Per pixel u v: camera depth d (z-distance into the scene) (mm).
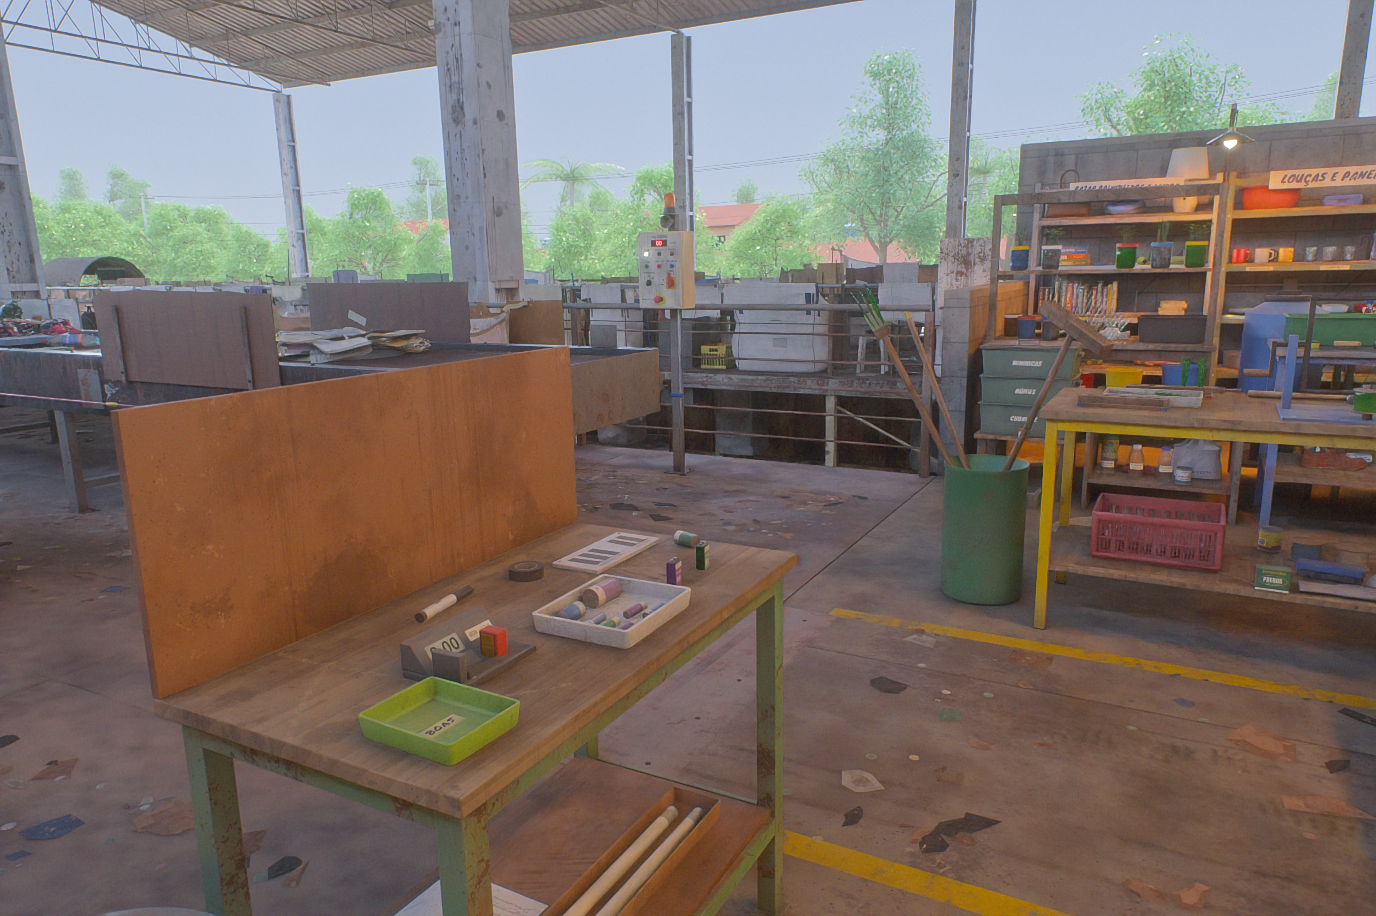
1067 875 1980
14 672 3095
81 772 2468
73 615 3596
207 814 1236
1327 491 5079
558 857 1688
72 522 4934
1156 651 3081
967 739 2540
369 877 2016
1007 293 6288
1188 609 3437
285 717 1149
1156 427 2981
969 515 3455
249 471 1287
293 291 14445
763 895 1869
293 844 2137
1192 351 4952
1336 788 2288
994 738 2543
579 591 1495
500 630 1277
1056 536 3540
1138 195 4927
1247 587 2970
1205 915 1858
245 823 2223
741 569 1664
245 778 2418
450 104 7014
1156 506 3411
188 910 1077
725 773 2392
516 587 1594
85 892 1993
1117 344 5098
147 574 1174
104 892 1991
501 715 1083
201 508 1230
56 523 4909
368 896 1955
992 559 3458
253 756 1162
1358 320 4199
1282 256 6091
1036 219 6685
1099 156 6793
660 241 5398
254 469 1294
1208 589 2999
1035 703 2737
